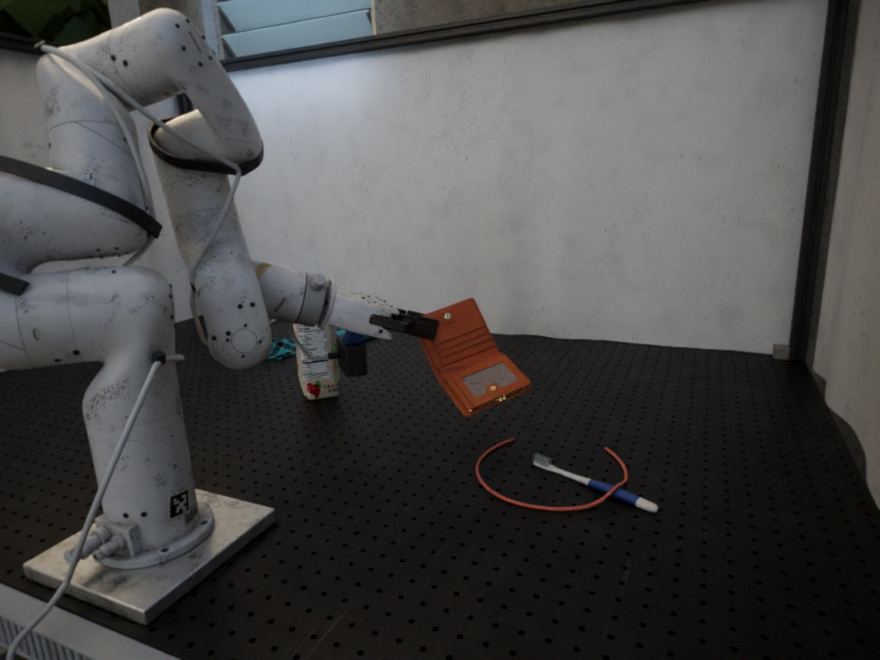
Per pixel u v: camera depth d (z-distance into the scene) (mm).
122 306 567
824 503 712
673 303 1346
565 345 1413
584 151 1348
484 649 512
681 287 1331
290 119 1660
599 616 545
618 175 1337
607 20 1264
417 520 711
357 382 1210
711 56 1200
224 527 681
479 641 521
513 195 1439
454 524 700
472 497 757
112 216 583
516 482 790
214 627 551
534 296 1492
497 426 970
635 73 1270
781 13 1136
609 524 687
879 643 502
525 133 1396
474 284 1550
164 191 741
